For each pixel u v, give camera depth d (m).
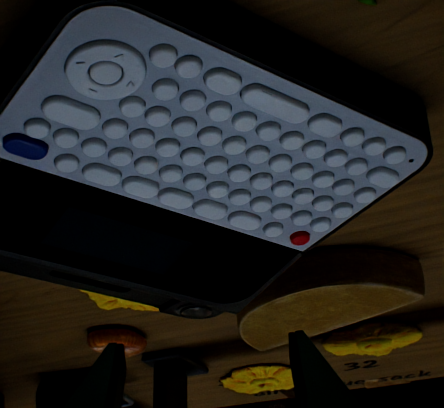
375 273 0.506
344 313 0.537
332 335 0.654
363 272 0.504
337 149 0.361
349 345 0.671
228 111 0.328
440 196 0.460
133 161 0.354
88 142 0.337
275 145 0.354
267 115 0.337
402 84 0.366
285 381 0.756
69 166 0.347
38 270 0.426
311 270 0.509
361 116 0.344
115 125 0.328
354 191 0.390
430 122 0.394
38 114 0.323
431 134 0.403
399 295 0.516
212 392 0.803
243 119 0.333
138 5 0.282
